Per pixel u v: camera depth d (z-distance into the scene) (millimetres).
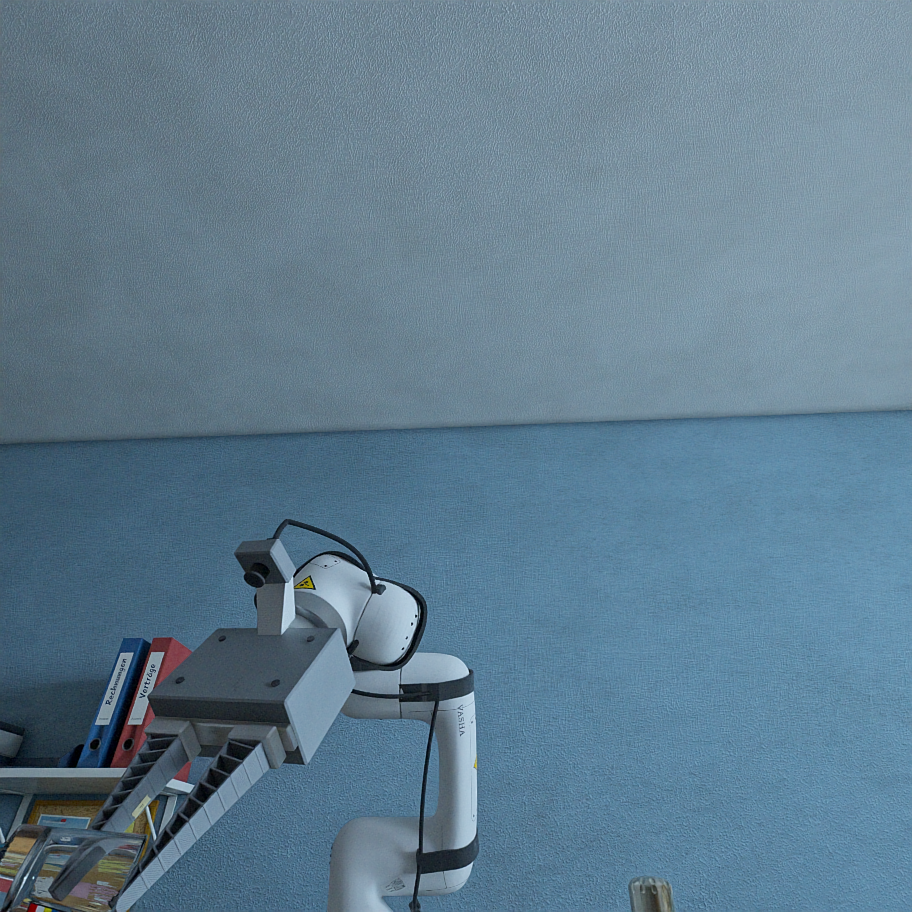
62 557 2072
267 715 381
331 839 1498
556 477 2130
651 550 1927
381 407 2220
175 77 1308
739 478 2072
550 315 1851
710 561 1888
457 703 689
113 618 1915
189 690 404
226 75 1304
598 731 1608
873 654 1679
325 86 1321
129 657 1512
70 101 1351
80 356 2015
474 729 708
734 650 1713
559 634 1779
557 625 1796
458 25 1224
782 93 1324
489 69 1290
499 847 1463
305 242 1646
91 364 2046
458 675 705
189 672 425
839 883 1373
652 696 1653
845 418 2200
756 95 1328
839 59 1268
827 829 1438
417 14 1209
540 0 1188
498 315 1852
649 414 2239
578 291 1774
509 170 1473
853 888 1366
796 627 1741
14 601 1979
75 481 2279
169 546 2068
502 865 1440
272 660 420
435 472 2182
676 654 1718
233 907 1427
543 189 1513
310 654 418
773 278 1730
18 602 1975
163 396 2180
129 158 1457
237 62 1283
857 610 1759
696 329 1892
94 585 1994
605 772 1546
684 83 1309
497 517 2045
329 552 554
